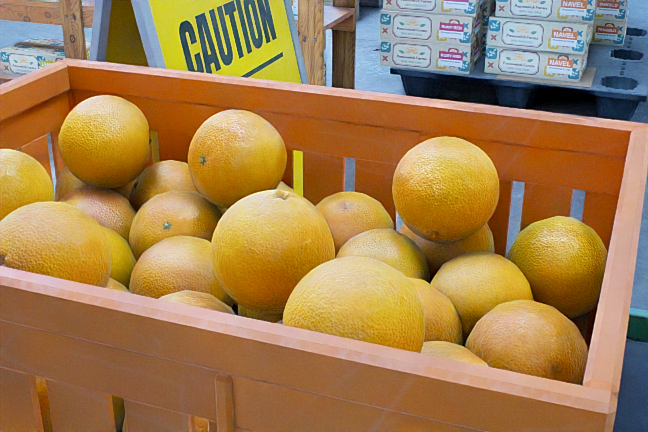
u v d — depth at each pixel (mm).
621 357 372
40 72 756
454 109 678
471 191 597
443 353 488
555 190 680
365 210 685
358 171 733
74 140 686
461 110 676
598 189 668
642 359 722
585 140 652
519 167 683
